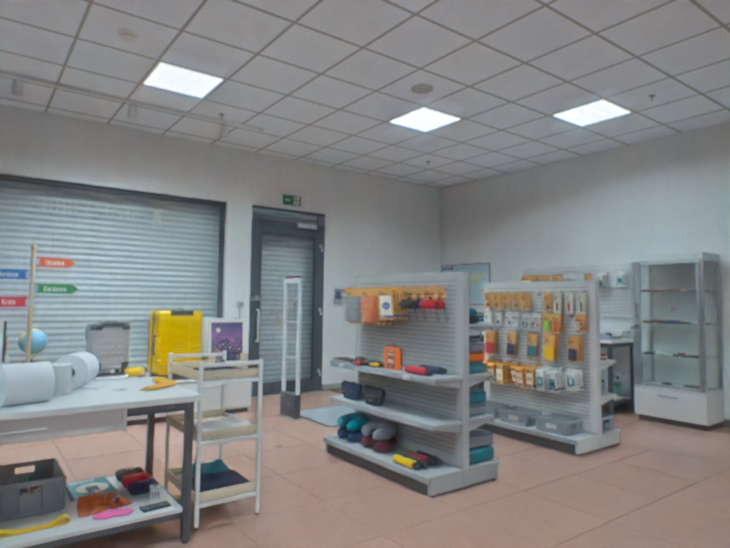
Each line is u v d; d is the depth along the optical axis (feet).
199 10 11.774
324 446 14.951
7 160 17.650
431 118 19.269
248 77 15.293
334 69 14.692
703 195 18.953
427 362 12.808
